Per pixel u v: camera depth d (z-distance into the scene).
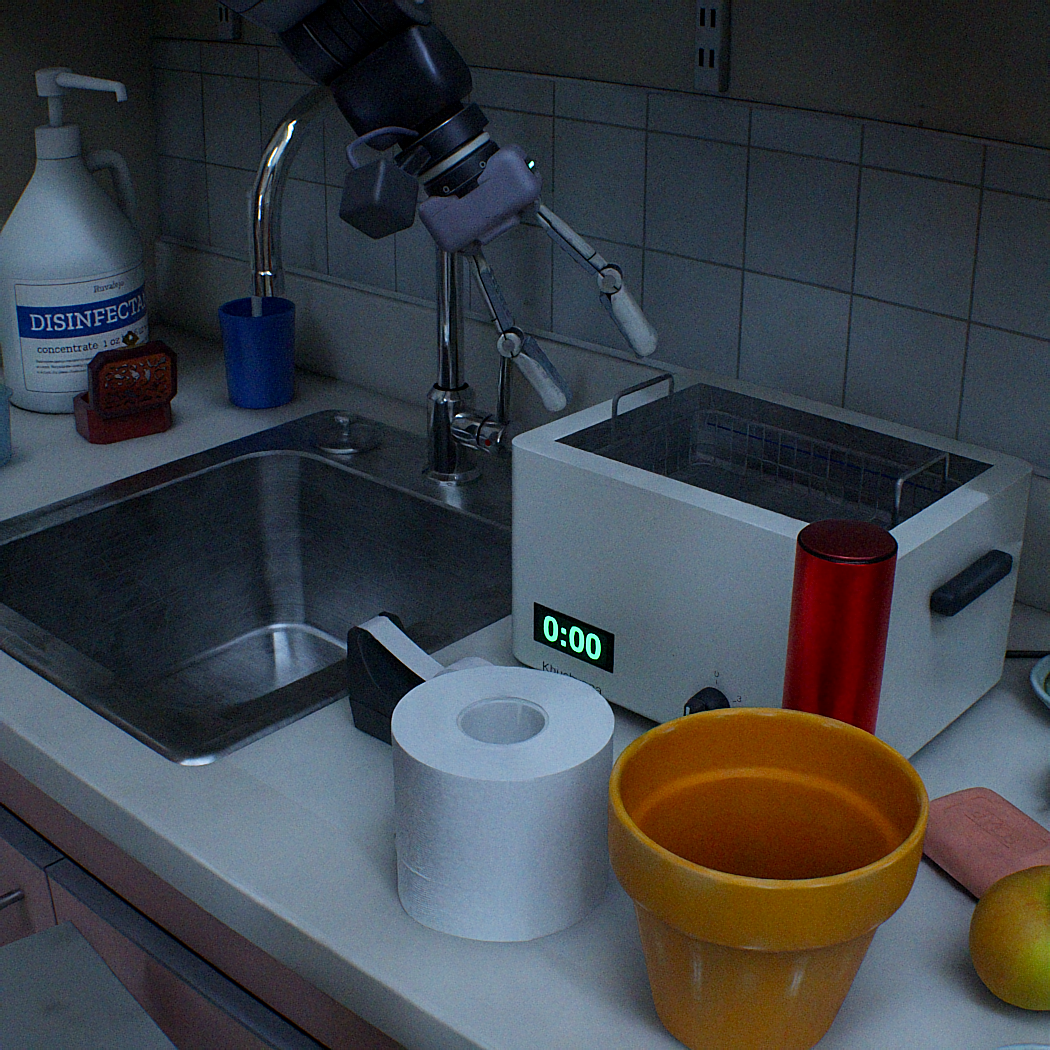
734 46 1.156
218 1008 0.919
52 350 1.444
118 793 0.881
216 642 1.390
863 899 0.615
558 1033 0.702
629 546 0.909
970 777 0.901
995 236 1.049
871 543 0.735
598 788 0.758
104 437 1.397
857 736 0.709
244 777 0.900
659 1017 0.706
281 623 1.433
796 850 0.735
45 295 1.422
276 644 1.405
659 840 0.717
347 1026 0.817
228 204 1.625
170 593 1.338
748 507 0.861
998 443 1.099
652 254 1.262
